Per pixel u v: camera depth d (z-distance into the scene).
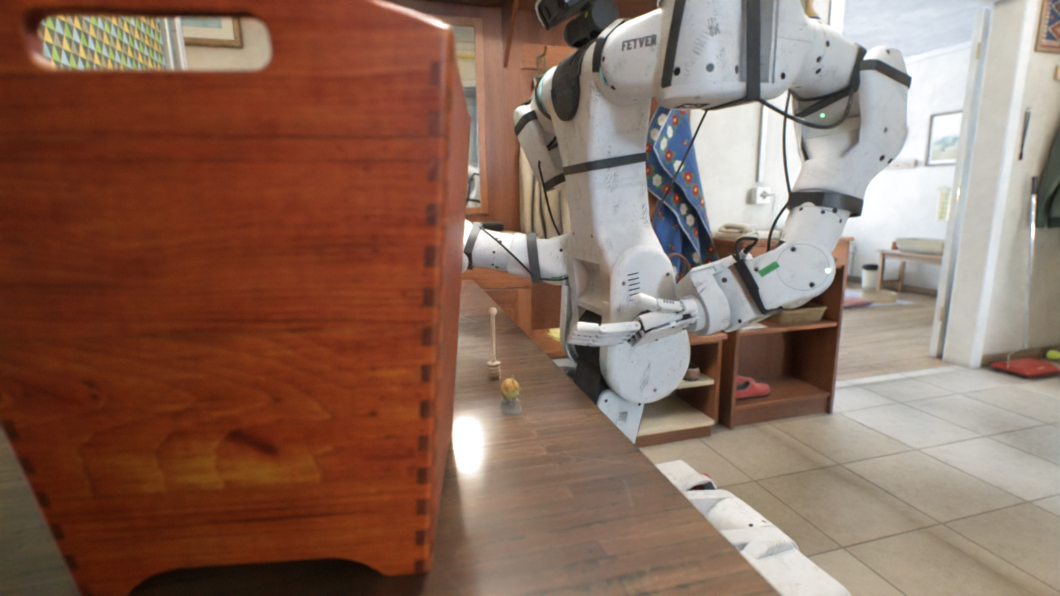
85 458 0.332
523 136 1.056
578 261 0.958
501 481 0.505
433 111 0.293
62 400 0.320
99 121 0.278
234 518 0.355
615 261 0.818
